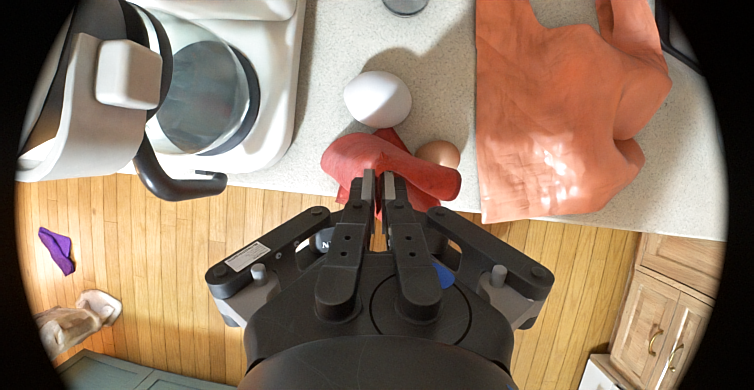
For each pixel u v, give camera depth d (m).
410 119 0.388
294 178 0.403
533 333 1.388
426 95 0.383
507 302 0.105
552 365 1.409
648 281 1.133
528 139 0.372
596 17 0.361
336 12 0.372
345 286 0.093
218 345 1.447
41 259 1.429
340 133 0.393
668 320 0.995
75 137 0.101
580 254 1.329
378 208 0.175
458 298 0.099
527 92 0.369
